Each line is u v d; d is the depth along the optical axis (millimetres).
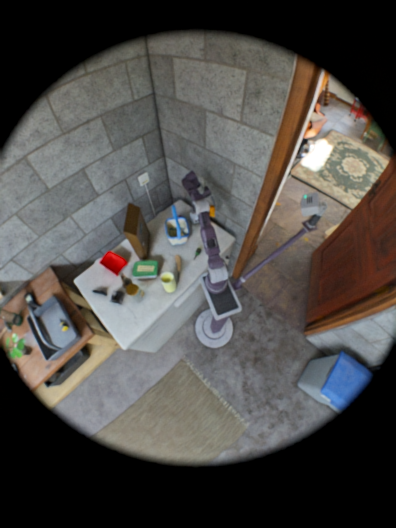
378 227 1131
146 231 1320
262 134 807
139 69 920
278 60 552
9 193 816
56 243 1206
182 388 1579
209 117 940
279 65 564
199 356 1721
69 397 1514
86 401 1508
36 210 983
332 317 1403
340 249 1600
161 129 1276
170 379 1619
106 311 1121
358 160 3273
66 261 1355
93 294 1178
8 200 830
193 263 1277
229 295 1024
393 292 851
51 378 1307
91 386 1580
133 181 1399
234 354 1721
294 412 1436
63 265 1353
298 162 3170
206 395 1546
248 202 1157
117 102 964
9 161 732
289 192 2807
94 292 1147
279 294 2008
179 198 1759
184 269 1256
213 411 1477
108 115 975
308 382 1381
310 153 3338
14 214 895
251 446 1310
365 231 1278
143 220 1254
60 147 893
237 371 1644
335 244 1724
